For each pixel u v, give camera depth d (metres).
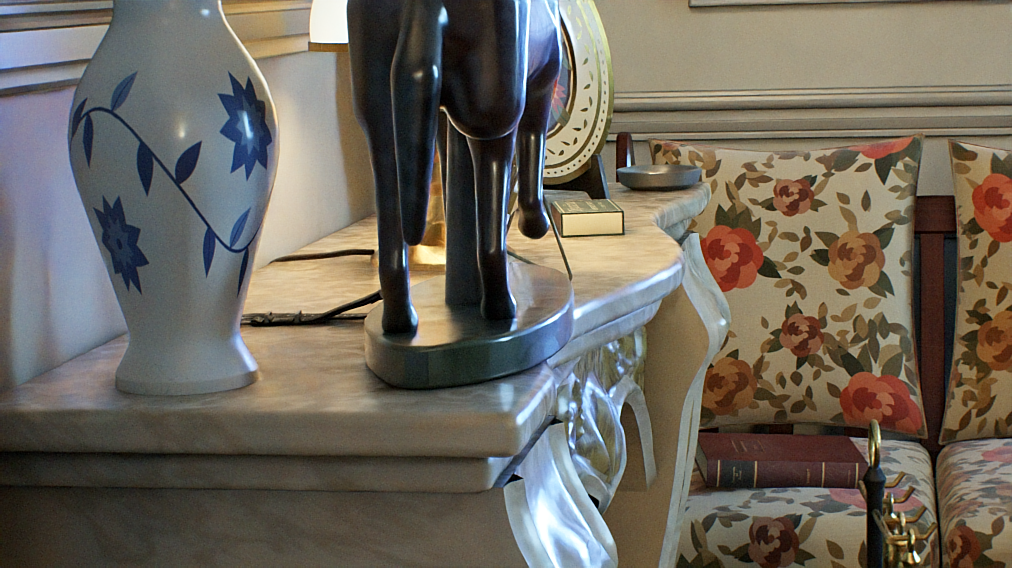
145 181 1.265
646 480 2.335
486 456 1.226
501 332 1.326
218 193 1.278
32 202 1.401
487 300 1.374
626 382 2.109
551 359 1.618
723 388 3.684
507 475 1.301
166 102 1.260
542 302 1.443
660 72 3.944
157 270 1.289
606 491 1.841
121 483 1.291
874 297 3.639
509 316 1.378
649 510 2.348
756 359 3.663
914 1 3.826
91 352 1.467
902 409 3.644
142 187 1.267
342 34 1.778
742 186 3.692
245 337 1.509
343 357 1.416
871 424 2.398
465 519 1.276
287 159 1.999
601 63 2.395
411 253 1.837
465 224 1.439
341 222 2.196
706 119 3.926
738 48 3.911
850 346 3.632
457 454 1.226
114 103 1.265
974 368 3.624
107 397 1.302
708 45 3.920
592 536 1.437
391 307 1.331
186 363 1.306
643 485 2.340
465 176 1.435
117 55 1.277
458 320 1.378
